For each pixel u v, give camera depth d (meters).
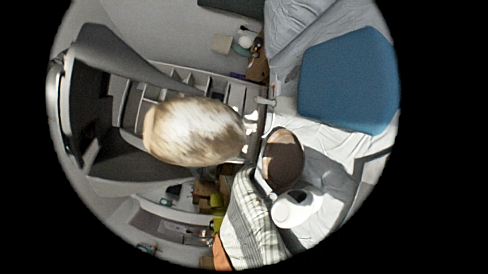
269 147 0.357
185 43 1.281
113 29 0.806
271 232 0.082
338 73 0.122
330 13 0.144
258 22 0.793
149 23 0.908
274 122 0.398
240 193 0.309
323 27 0.187
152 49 1.484
